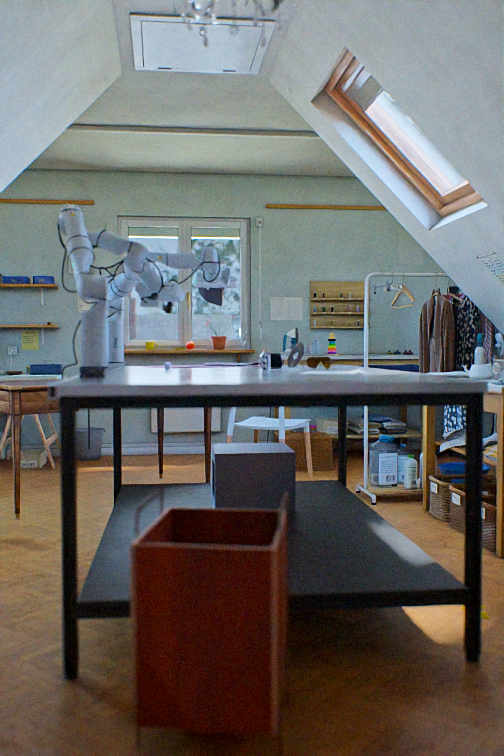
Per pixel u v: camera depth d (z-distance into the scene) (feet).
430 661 7.647
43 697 6.889
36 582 10.234
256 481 11.125
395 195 13.843
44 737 6.187
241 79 14.289
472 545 7.580
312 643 8.113
